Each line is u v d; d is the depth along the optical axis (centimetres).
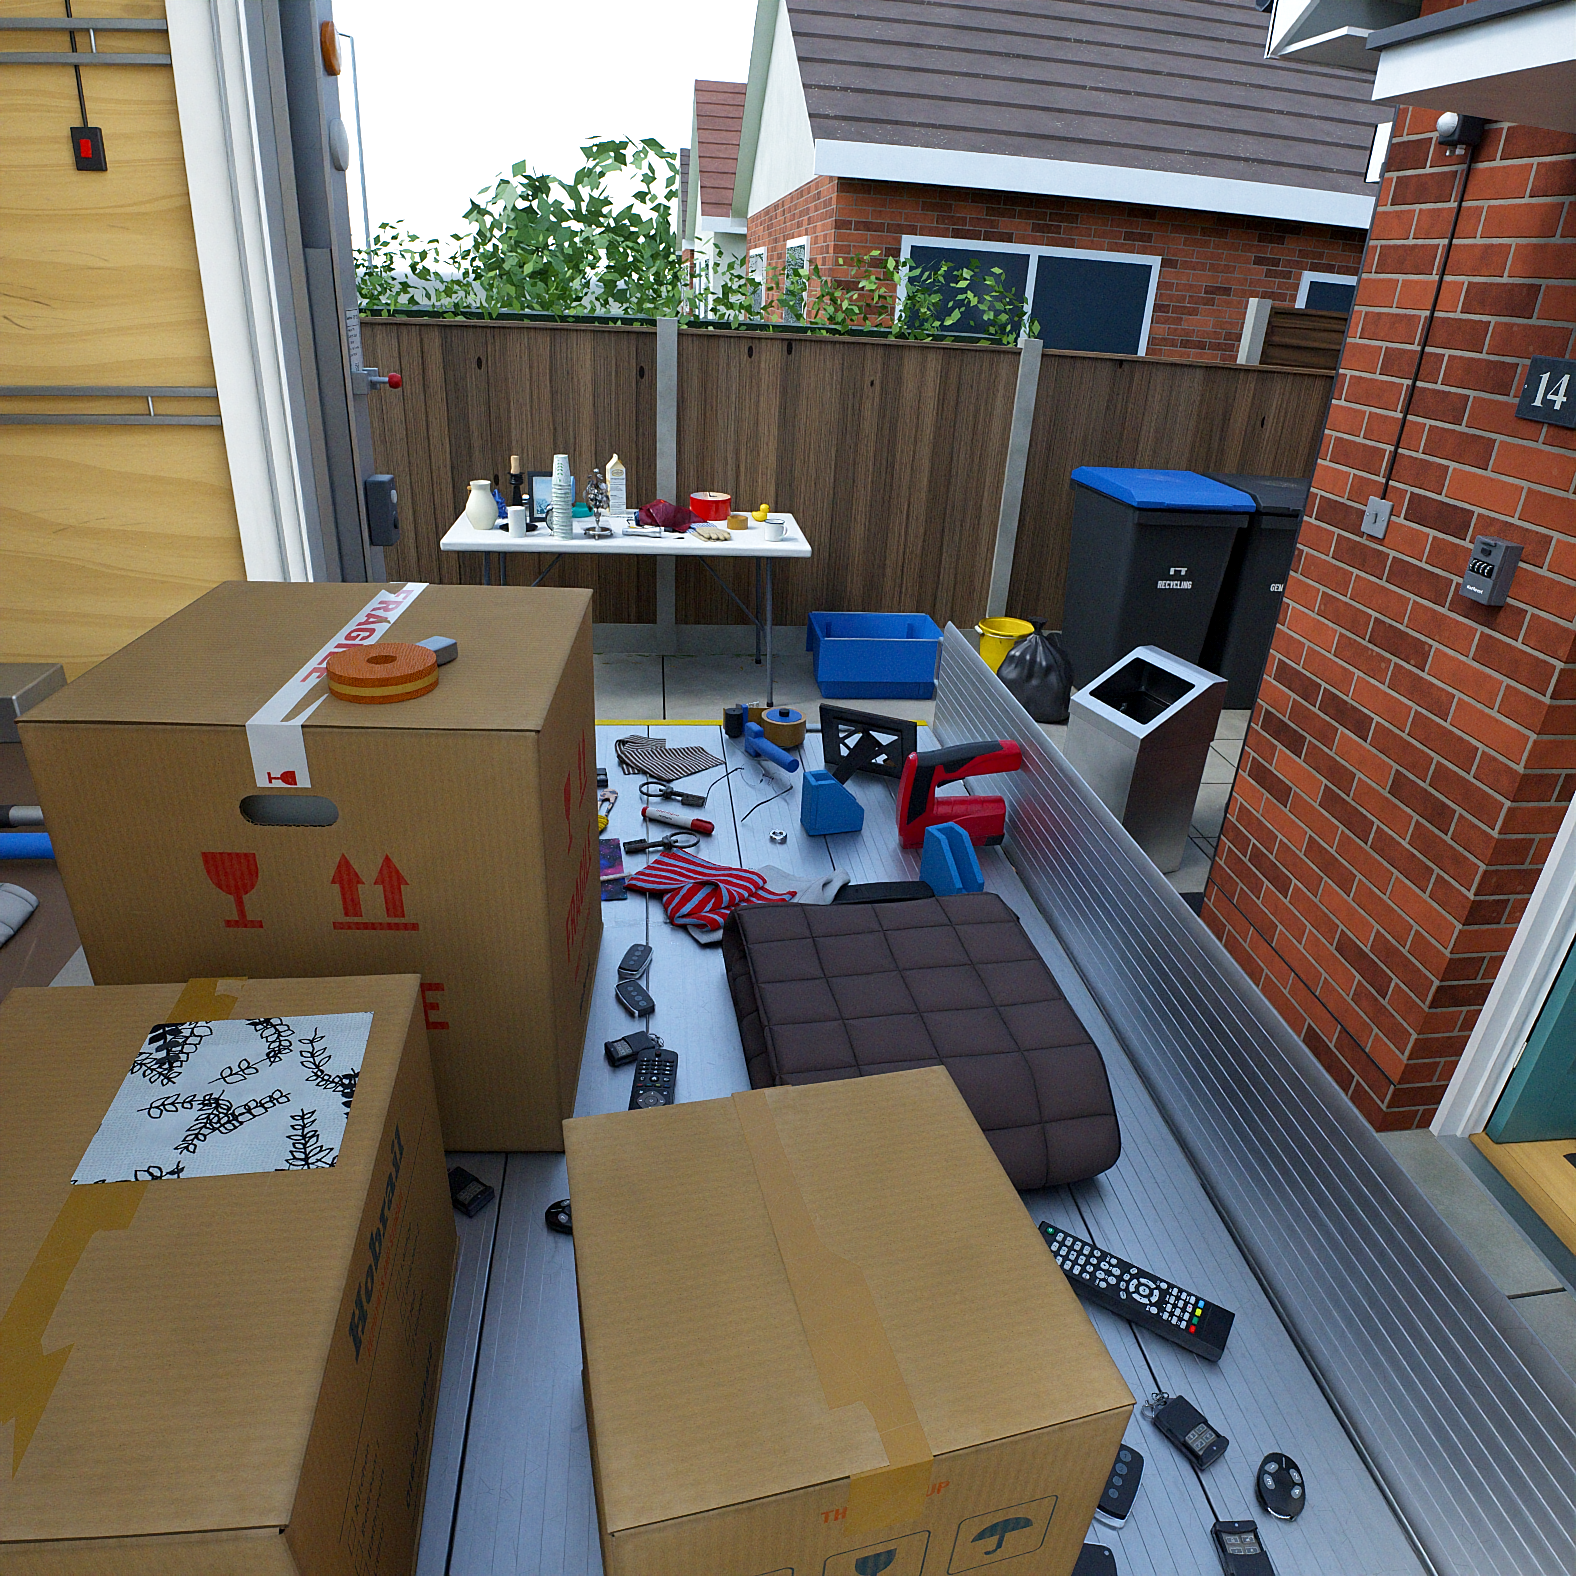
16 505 195.2
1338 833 260.0
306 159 178.9
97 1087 72.9
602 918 155.0
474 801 93.2
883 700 485.1
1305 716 273.4
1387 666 241.3
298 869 95.1
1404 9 245.3
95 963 98.1
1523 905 217.8
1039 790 165.6
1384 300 238.3
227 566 205.9
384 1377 69.7
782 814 188.4
